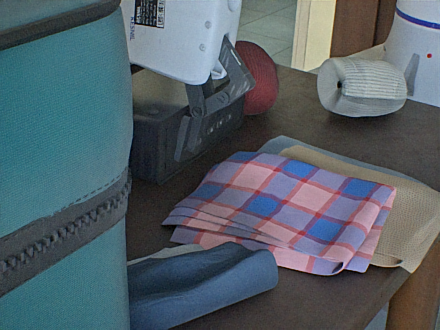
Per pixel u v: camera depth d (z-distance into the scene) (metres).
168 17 0.624
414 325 0.857
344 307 0.518
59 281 0.312
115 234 0.337
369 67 0.765
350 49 2.087
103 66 0.295
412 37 1.143
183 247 0.548
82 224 0.310
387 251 0.558
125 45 0.311
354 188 0.604
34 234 0.291
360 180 0.612
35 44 0.267
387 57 1.185
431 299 0.836
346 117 0.795
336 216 0.582
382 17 2.020
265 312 0.509
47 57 0.272
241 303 0.516
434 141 0.755
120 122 0.311
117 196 0.328
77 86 0.287
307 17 2.263
